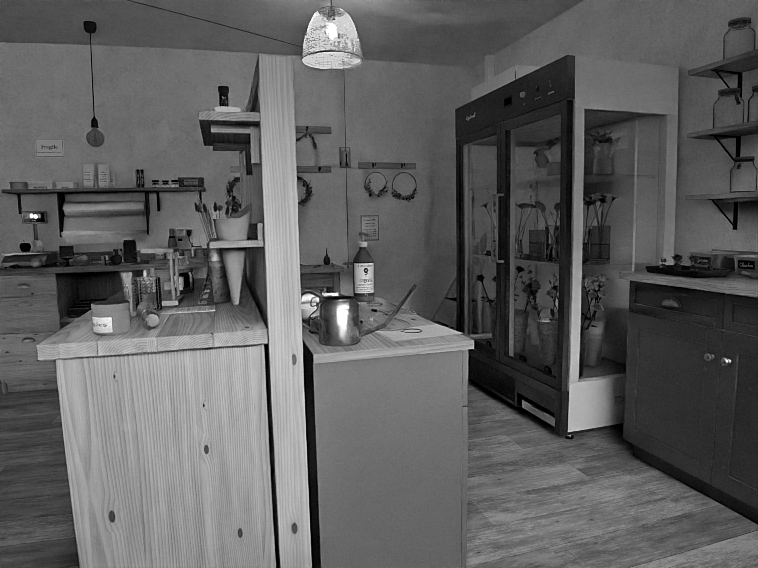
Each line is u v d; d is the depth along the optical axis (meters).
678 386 2.248
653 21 2.934
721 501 2.110
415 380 1.394
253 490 1.312
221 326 1.306
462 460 1.463
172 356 1.224
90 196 4.268
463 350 1.428
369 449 1.378
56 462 2.618
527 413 3.230
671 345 2.277
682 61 2.766
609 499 2.195
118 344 1.170
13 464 2.589
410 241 5.094
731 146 2.523
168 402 1.232
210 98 4.452
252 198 1.827
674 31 2.800
